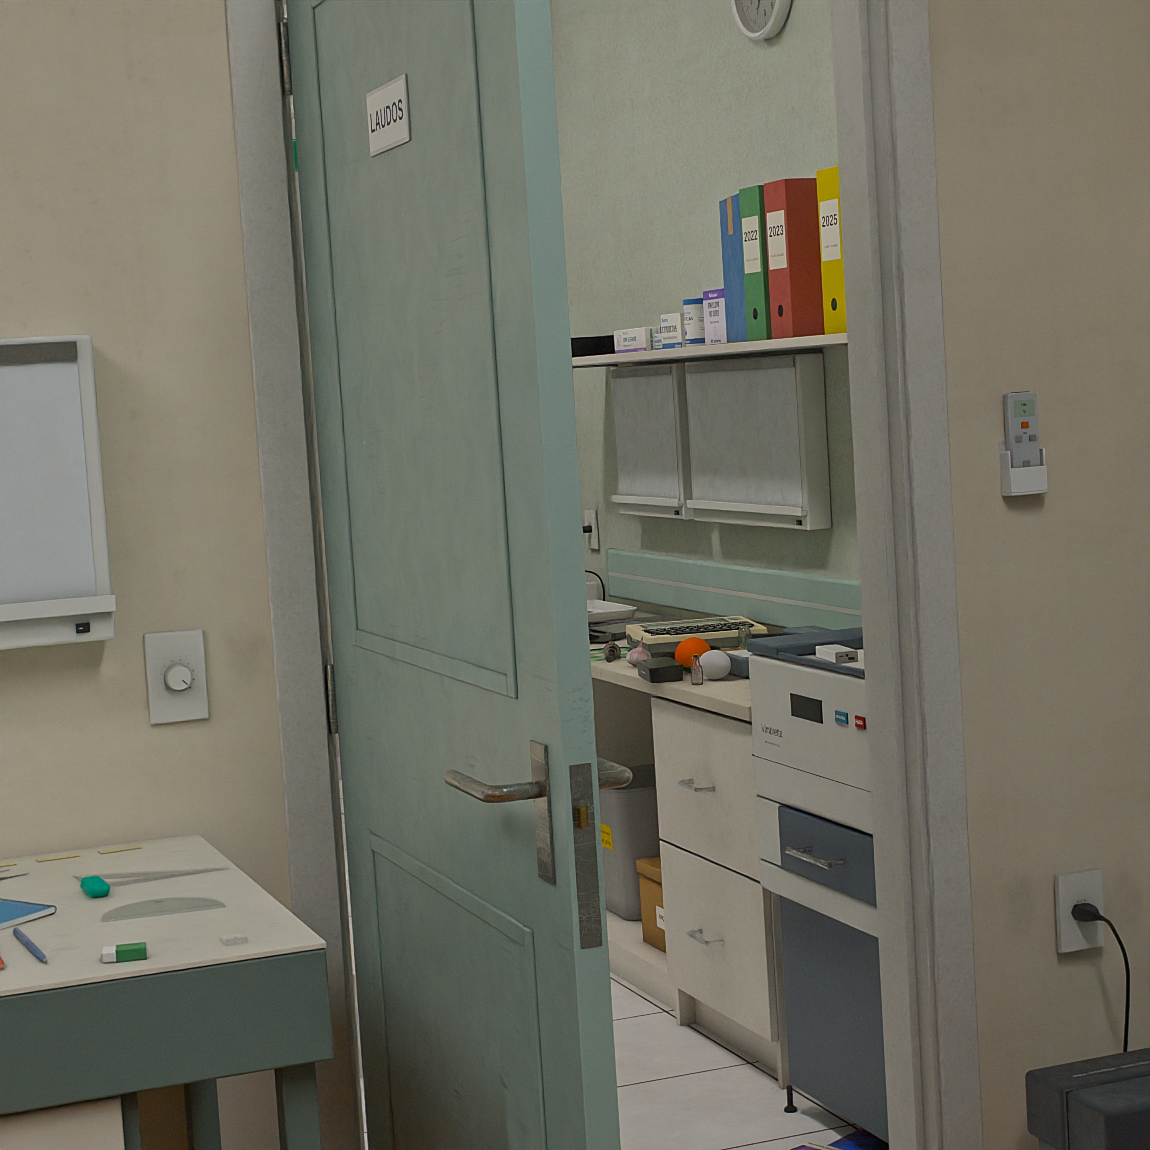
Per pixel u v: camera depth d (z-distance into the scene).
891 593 3.218
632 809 5.603
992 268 3.204
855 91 3.177
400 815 2.647
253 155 2.810
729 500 5.585
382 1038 2.802
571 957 2.124
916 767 3.212
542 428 2.075
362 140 2.547
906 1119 3.335
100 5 2.745
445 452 2.357
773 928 4.477
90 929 2.344
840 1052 4.150
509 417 2.155
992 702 3.244
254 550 2.850
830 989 4.166
